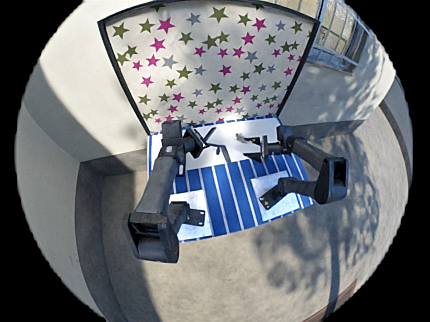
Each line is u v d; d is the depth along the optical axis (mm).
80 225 886
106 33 275
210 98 692
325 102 1136
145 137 1102
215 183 683
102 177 1519
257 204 636
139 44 370
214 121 859
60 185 770
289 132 560
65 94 508
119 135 992
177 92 614
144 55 415
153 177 301
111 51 337
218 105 747
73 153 978
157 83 543
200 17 340
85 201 1083
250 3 303
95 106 690
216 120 854
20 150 270
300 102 1094
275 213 605
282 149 564
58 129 680
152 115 697
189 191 660
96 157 1147
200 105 720
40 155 553
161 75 515
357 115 1504
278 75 621
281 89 712
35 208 368
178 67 503
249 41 449
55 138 729
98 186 1391
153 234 235
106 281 828
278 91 724
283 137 541
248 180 694
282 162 747
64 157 885
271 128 857
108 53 337
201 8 310
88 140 917
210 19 352
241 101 752
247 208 627
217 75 579
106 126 867
